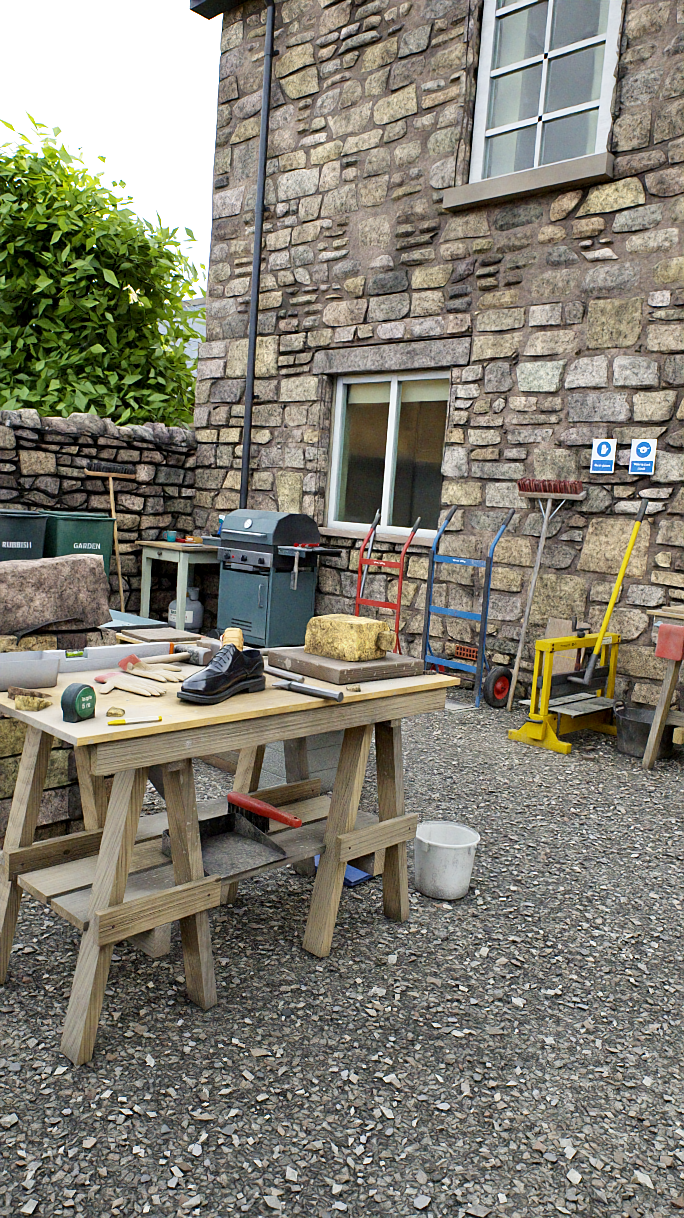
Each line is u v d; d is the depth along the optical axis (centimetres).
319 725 220.7
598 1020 221.9
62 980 222.8
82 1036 189.4
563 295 559.2
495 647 601.7
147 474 785.6
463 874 283.0
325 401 709.2
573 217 554.1
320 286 702.2
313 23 698.1
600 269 540.1
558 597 567.6
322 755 375.4
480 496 607.3
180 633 455.8
